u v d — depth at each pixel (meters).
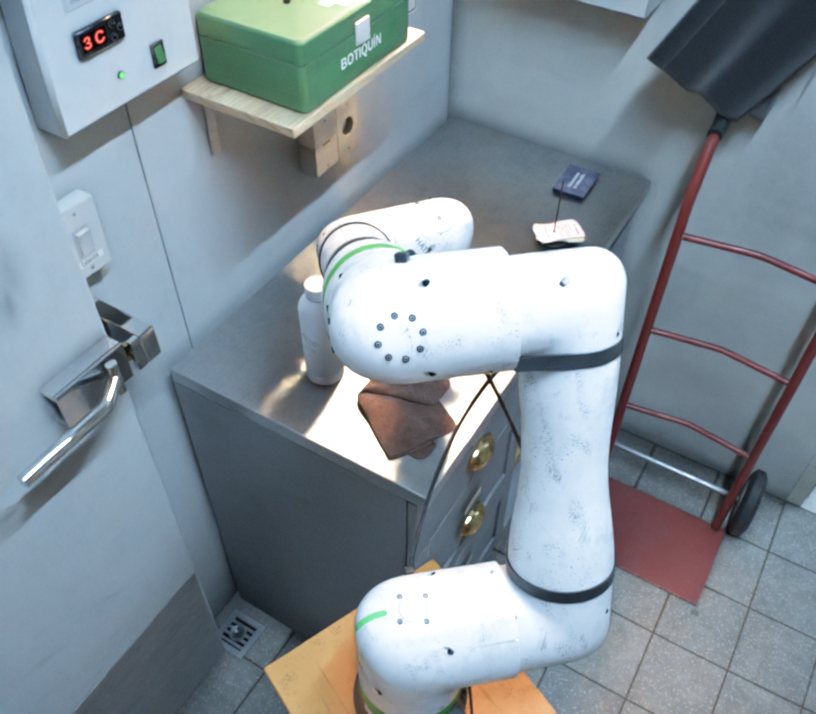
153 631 1.661
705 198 1.894
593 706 1.959
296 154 1.587
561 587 0.891
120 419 1.300
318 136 1.555
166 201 1.318
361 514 1.444
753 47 1.526
